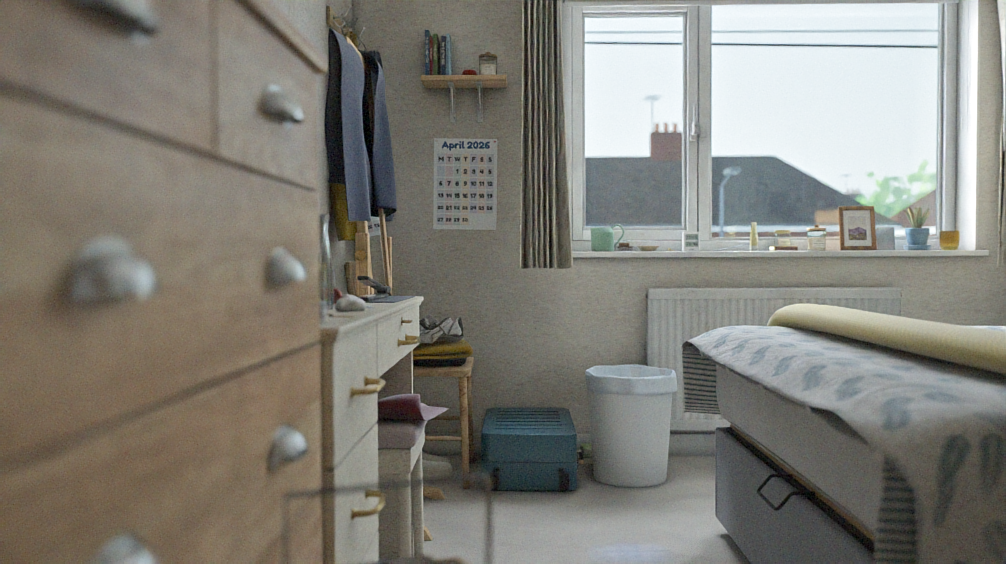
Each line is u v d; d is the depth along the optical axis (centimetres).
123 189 58.3
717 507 256.9
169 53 66.0
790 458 190.4
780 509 194.4
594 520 270.1
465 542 249.5
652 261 358.3
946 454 113.0
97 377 54.6
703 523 266.6
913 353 188.3
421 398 361.9
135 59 60.1
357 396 146.2
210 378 74.4
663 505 286.2
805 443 179.0
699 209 373.2
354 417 143.5
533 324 360.0
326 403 127.9
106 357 55.8
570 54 372.4
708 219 373.2
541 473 301.9
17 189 46.0
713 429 349.7
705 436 358.4
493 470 301.8
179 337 67.7
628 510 280.7
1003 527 114.6
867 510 147.3
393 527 235.4
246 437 84.1
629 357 359.6
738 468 231.9
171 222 66.2
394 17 357.6
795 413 184.8
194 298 70.9
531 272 359.4
